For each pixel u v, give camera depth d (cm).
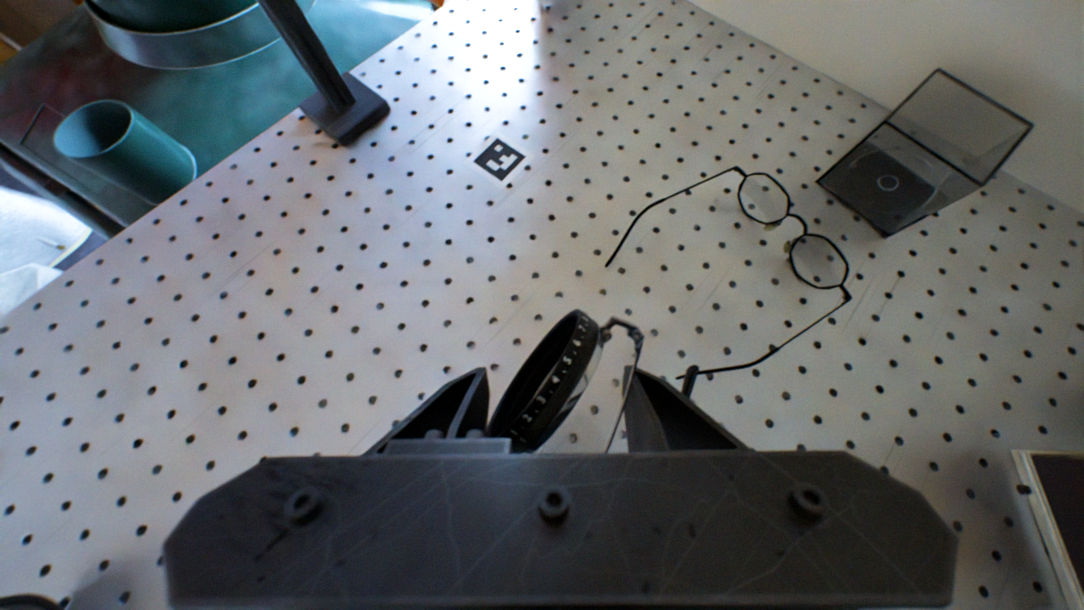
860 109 37.6
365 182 34.1
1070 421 27.5
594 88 38.2
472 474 6.2
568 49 40.1
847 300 27.7
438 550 5.2
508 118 36.8
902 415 27.5
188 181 51.0
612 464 6.3
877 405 27.8
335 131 34.5
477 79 38.5
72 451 26.2
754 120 37.0
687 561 5.1
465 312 29.9
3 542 24.3
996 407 27.8
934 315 30.2
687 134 36.3
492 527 5.5
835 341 29.4
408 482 6.1
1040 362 29.0
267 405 27.4
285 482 6.1
